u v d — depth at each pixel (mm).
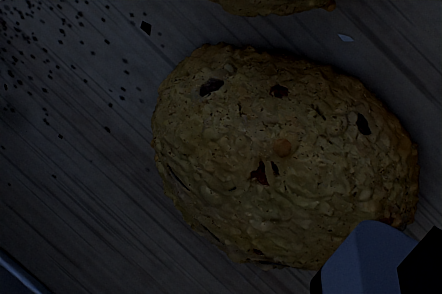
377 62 328
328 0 299
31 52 377
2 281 436
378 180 323
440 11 311
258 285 399
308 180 322
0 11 371
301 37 333
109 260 421
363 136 320
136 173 390
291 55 332
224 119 327
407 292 104
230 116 326
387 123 325
